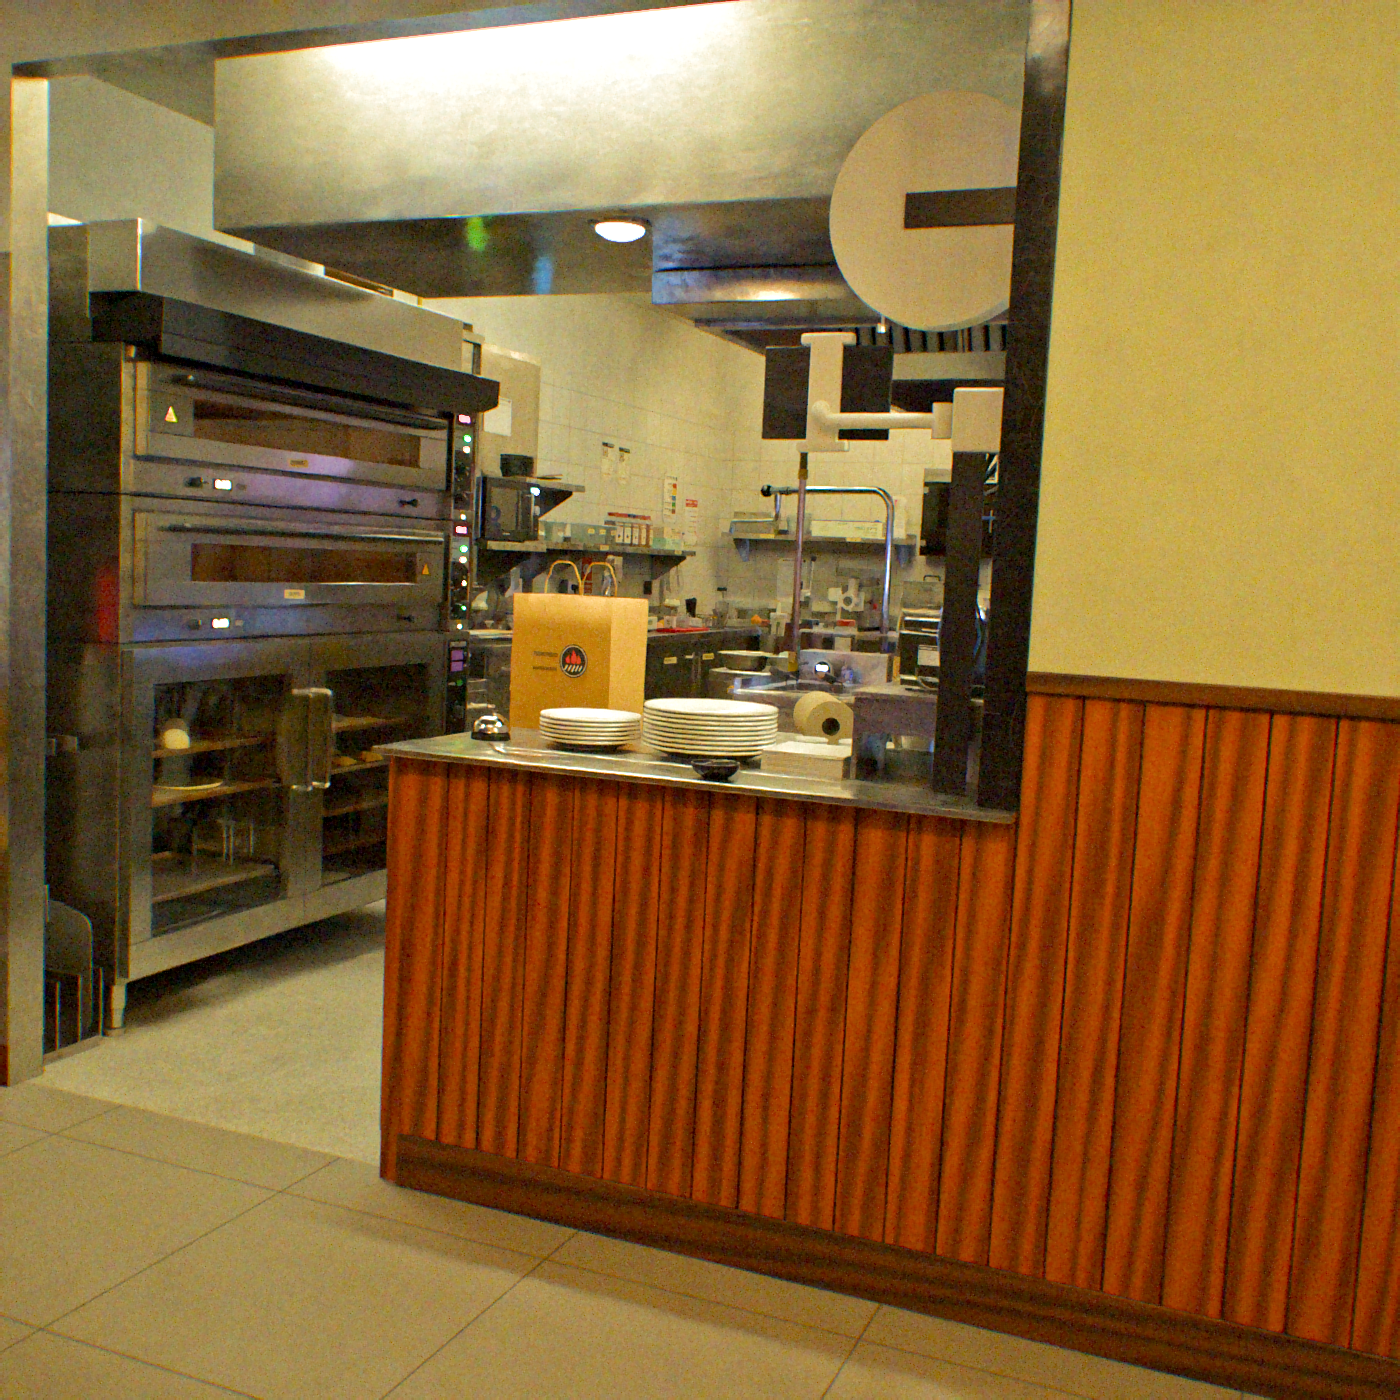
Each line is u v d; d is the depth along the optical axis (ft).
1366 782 7.405
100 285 11.895
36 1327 7.909
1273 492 7.519
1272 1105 7.680
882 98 9.815
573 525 27.231
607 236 11.141
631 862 9.046
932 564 31.834
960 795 8.581
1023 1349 8.154
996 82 9.520
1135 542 7.799
